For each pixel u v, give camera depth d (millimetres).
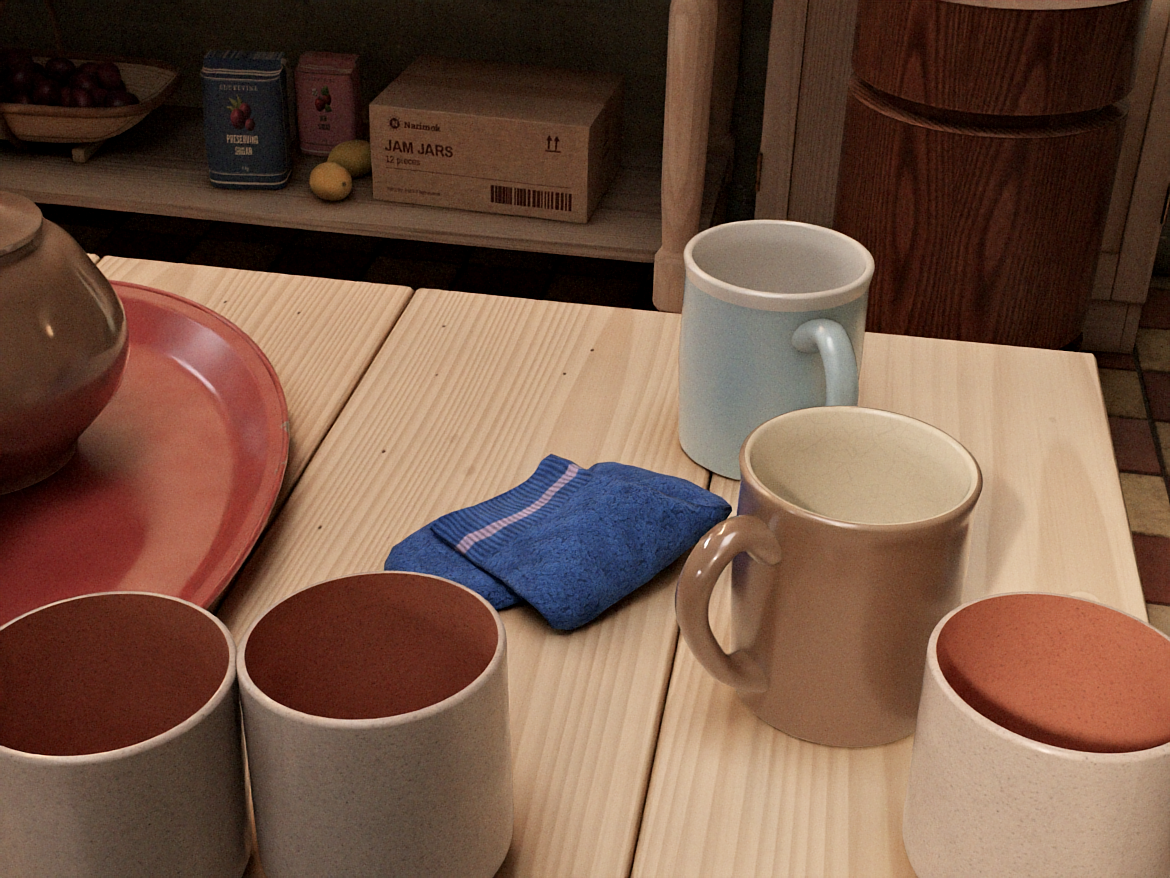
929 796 513
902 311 2217
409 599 538
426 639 544
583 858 543
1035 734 565
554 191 2506
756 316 704
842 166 2263
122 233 2925
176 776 477
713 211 2576
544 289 2776
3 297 671
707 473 755
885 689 579
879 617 562
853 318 717
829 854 548
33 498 720
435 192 2555
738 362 716
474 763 489
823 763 586
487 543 668
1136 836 487
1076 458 772
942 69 2055
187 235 2929
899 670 576
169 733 471
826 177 2537
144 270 927
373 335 865
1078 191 2130
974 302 2176
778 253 770
